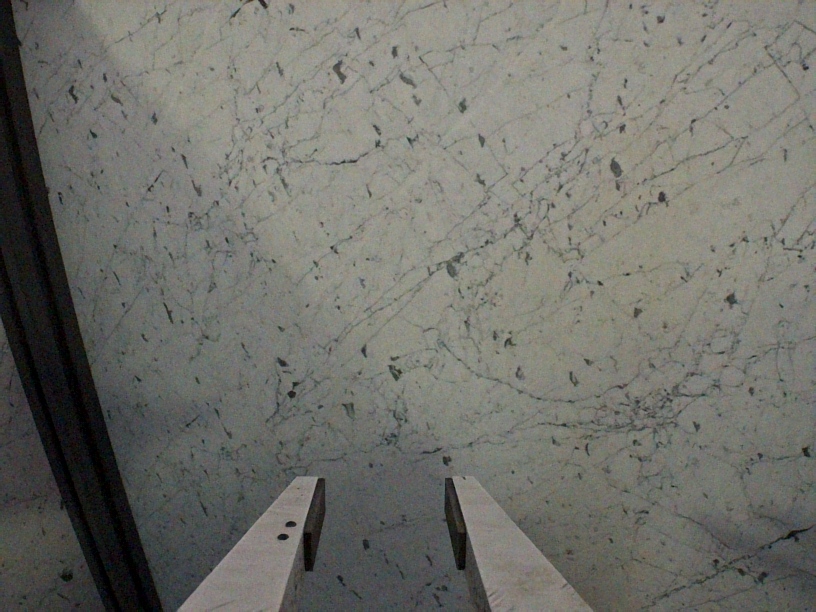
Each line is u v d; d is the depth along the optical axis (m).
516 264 0.314
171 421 0.461
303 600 0.506
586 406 0.336
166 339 0.424
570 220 0.295
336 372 0.384
